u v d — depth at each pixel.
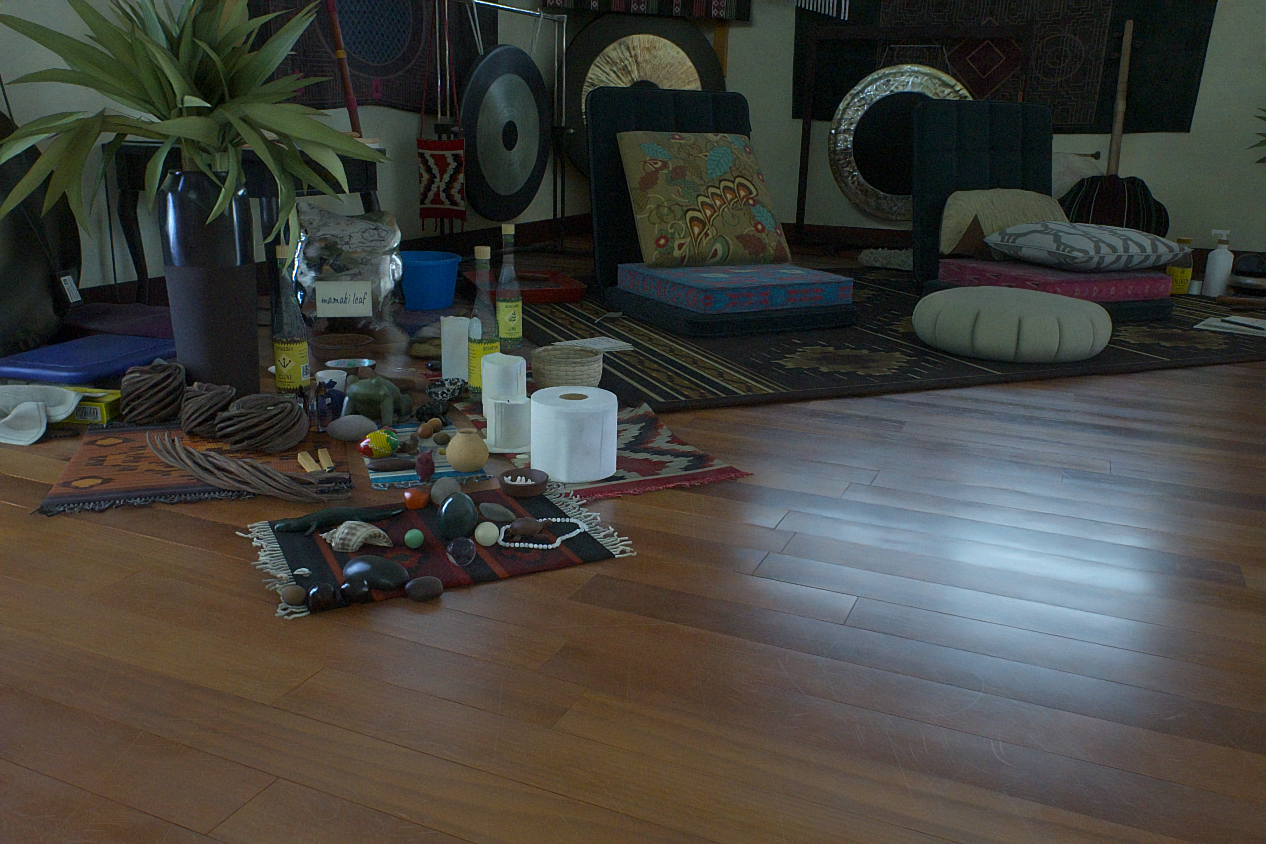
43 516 1.292
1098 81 3.929
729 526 1.317
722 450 1.627
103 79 1.578
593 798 0.779
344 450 1.567
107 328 2.167
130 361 1.869
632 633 1.033
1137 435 1.766
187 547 1.211
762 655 0.997
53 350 1.914
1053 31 3.949
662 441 1.650
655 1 4.166
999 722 0.894
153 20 1.604
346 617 1.052
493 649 0.996
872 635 1.042
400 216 3.490
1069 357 2.225
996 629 1.061
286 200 1.520
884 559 1.228
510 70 3.487
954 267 2.981
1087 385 2.113
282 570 1.152
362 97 3.211
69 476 1.425
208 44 1.650
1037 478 1.532
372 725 0.865
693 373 2.084
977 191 3.033
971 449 1.665
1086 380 2.155
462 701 0.905
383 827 0.742
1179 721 0.902
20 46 2.199
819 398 1.944
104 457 1.507
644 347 2.316
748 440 1.681
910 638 1.038
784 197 4.533
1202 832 0.759
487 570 1.161
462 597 1.102
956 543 1.281
